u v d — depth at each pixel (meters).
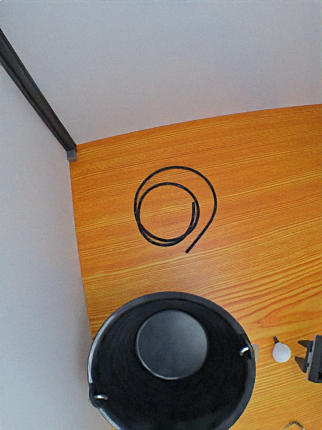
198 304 0.486
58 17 0.423
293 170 0.812
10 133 0.484
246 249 0.756
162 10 0.459
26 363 0.368
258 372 0.657
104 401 0.439
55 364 0.461
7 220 0.429
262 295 0.717
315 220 0.764
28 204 0.523
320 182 0.795
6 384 0.304
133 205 0.812
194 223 0.778
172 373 0.666
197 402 0.523
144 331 0.703
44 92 0.612
